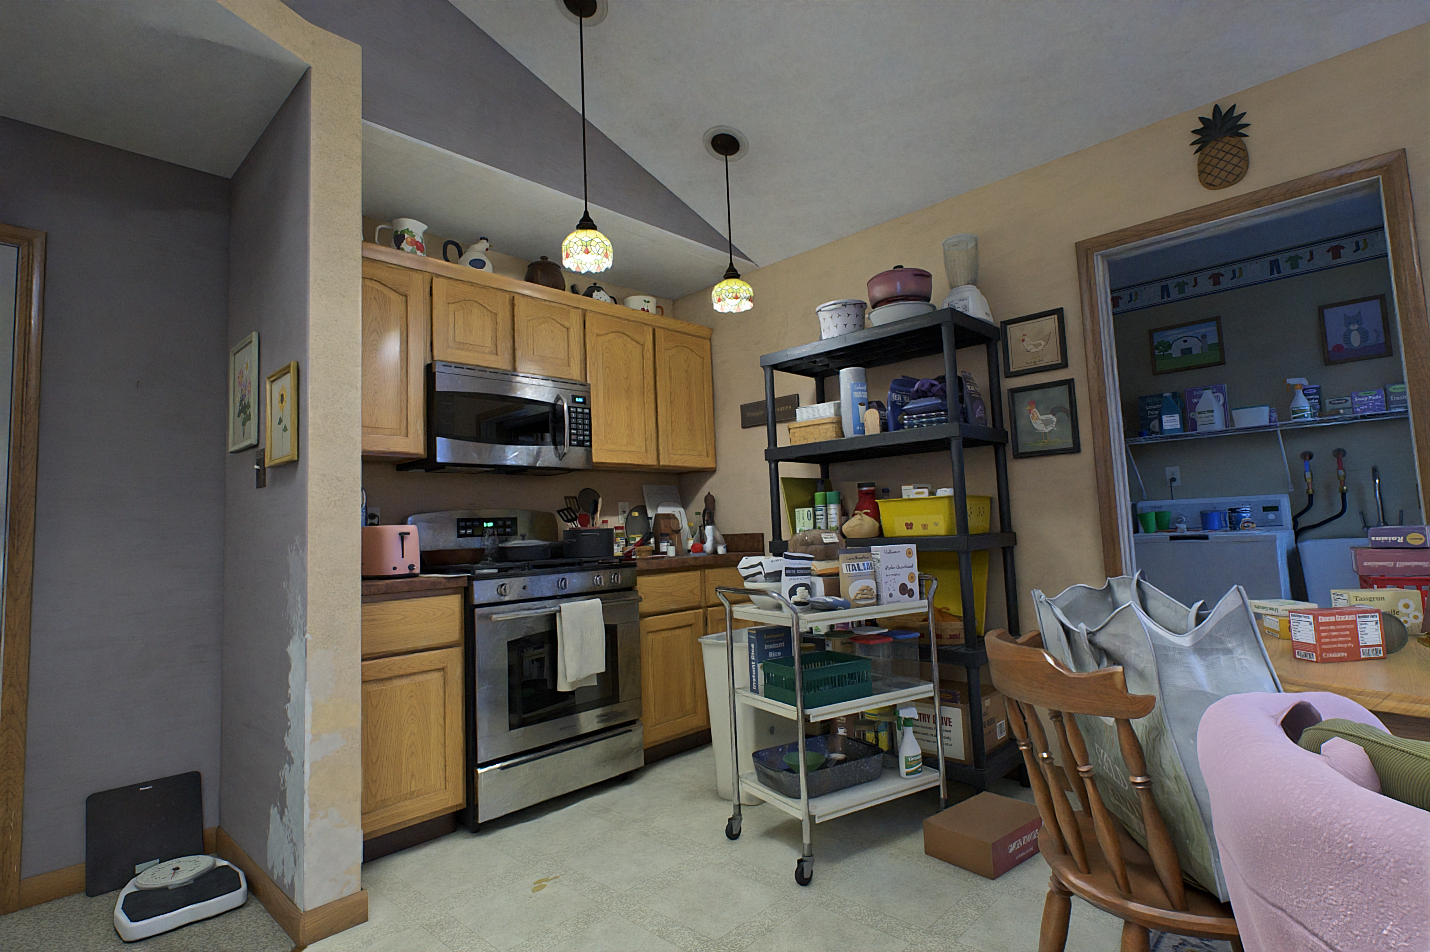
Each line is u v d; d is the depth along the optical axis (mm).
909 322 2727
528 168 2849
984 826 2181
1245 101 2407
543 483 3582
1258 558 3280
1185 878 1090
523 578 2704
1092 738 1334
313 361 2025
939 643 2671
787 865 2207
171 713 2438
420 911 2024
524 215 3124
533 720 2668
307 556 1971
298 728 1958
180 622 2479
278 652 2105
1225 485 4048
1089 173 2739
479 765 2521
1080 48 2382
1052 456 2797
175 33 1941
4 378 2218
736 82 2766
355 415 2094
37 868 2172
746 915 1931
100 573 2339
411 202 2961
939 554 3088
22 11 1840
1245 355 4004
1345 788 510
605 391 3502
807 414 3171
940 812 2300
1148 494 4310
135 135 2405
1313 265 3813
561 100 3000
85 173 2405
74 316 2351
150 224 2521
